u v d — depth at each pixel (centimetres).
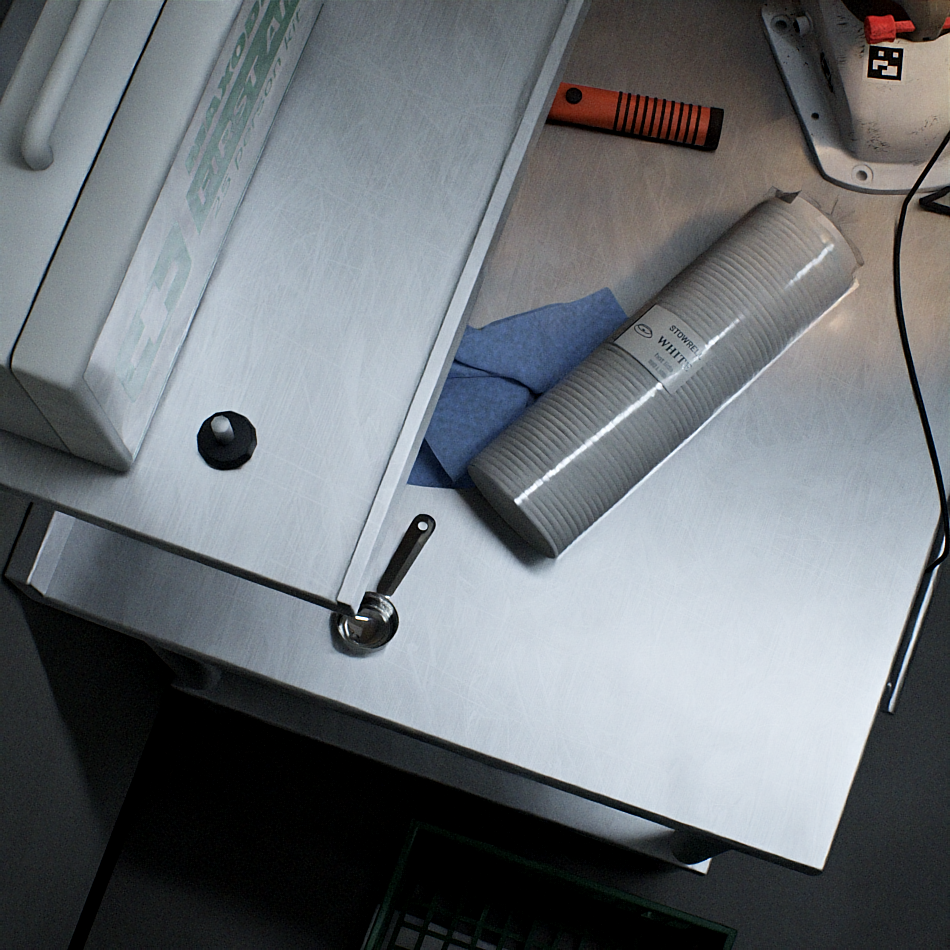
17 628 166.8
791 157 170.5
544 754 160.5
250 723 250.3
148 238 97.8
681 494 164.7
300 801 248.5
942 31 160.9
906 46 161.8
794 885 247.5
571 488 155.6
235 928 245.4
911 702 252.1
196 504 111.0
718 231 169.1
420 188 114.7
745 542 164.0
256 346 112.8
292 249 113.9
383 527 110.4
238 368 112.5
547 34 116.7
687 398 157.6
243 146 109.7
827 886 247.5
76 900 230.2
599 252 168.6
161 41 97.7
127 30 97.8
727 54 172.2
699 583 163.3
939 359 167.3
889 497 165.0
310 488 111.3
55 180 96.2
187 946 244.8
